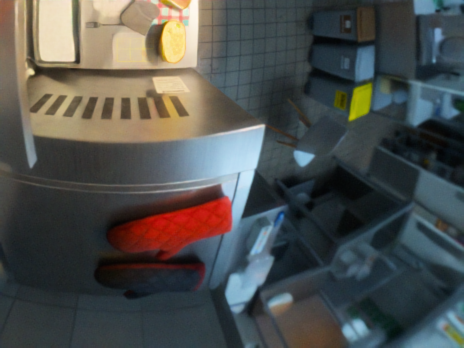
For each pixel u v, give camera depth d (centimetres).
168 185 29.5
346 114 104.0
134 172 29.8
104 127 35.3
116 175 29.7
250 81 159.4
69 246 27.6
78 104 45.5
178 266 25.2
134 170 29.8
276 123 155.1
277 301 49.5
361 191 105.9
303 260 77.8
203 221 25.0
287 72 159.6
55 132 32.1
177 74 71.1
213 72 160.5
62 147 30.2
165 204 29.0
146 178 29.6
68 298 25.4
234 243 63.1
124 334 18.1
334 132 86.7
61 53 69.3
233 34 163.1
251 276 58.4
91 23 74.8
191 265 25.2
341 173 136.6
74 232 28.1
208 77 160.2
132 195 29.3
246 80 159.6
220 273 26.4
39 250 27.3
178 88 56.4
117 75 71.8
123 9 75.2
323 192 137.6
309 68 159.5
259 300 53.9
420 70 70.5
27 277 26.0
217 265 26.9
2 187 29.1
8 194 29.0
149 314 22.2
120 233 25.5
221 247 27.6
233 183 29.2
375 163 136.3
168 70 77.2
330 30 135.9
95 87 58.6
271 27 163.4
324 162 148.1
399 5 86.4
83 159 30.0
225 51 162.0
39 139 30.3
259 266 60.5
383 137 147.3
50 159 30.0
